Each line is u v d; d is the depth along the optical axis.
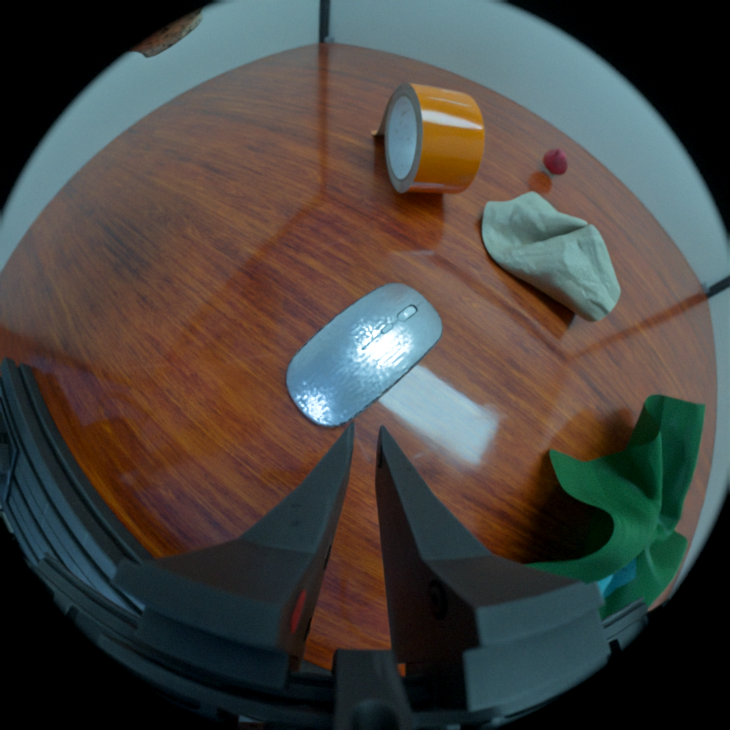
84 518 0.105
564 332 0.207
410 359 0.165
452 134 0.147
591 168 0.318
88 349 0.166
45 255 0.184
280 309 0.188
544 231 0.198
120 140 0.246
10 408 0.109
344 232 0.210
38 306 0.168
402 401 0.179
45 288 0.174
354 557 0.151
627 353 0.212
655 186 0.276
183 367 0.172
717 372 0.242
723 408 0.204
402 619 0.051
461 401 0.183
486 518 0.163
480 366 0.191
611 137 0.277
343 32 0.359
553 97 0.294
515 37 0.217
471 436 0.177
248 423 0.167
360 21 0.315
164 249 0.194
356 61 0.343
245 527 0.150
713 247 0.227
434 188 0.195
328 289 0.195
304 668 0.113
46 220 0.198
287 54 0.351
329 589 0.143
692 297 0.279
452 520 0.057
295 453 0.165
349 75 0.312
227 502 0.153
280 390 0.174
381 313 0.168
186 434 0.161
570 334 0.207
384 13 0.278
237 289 0.190
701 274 0.297
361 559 0.151
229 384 0.172
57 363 0.158
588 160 0.328
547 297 0.214
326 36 0.378
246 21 0.229
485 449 0.176
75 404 0.153
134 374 0.166
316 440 0.169
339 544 0.153
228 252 0.197
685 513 0.168
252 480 0.158
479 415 0.181
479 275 0.211
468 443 0.176
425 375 0.185
